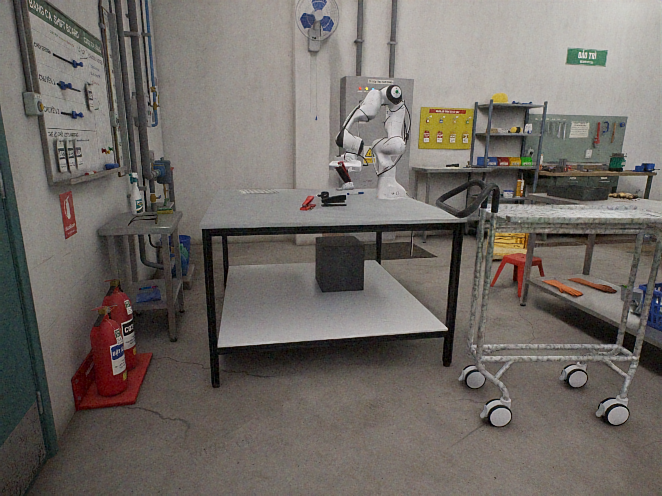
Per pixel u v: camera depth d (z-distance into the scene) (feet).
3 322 4.483
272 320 7.763
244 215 7.034
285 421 6.168
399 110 8.984
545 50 17.759
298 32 14.746
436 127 17.491
